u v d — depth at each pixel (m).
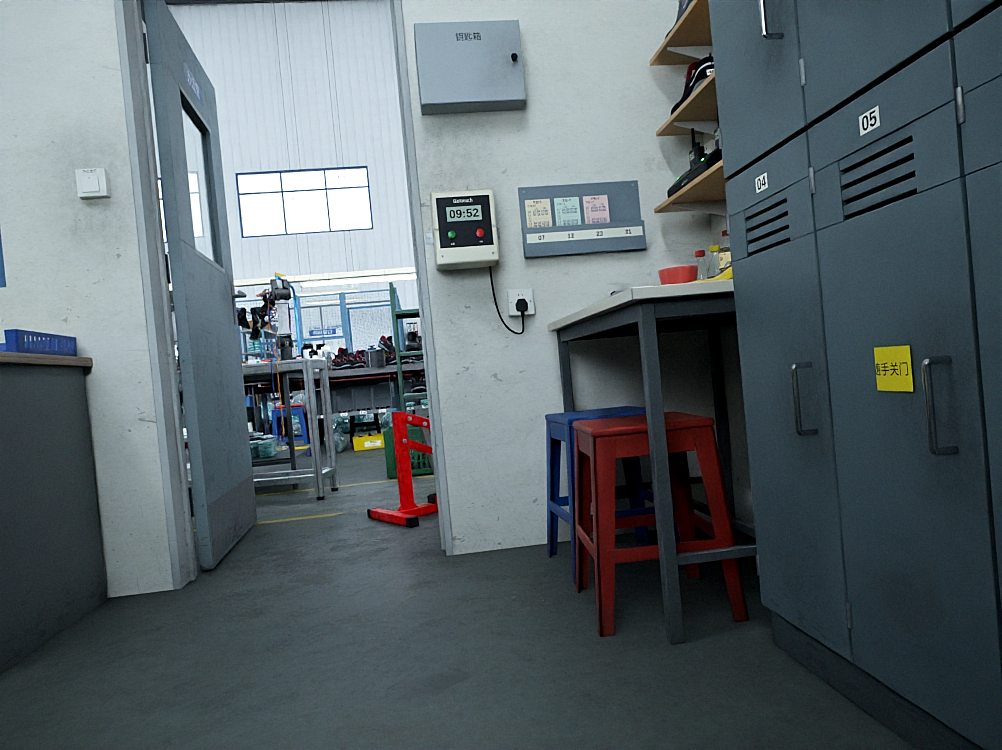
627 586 1.806
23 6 2.127
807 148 1.072
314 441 3.666
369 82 15.989
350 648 1.557
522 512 2.317
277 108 15.746
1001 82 0.718
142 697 1.400
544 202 2.305
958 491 0.830
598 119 2.343
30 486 1.787
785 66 1.108
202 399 2.428
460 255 2.163
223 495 2.590
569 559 2.108
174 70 2.477
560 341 2.238
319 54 15.853
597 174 2.344
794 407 1.113
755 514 1.357
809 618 1.194
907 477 0.916
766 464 1.294
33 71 2.131
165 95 2.332
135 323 2.169
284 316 3.787
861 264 0.968
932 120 0.815
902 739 1.009
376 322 16.027
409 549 2.420
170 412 2.236
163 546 2.182
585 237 2.307
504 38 2.215
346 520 3.050
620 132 2.353
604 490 1.508
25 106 2.129
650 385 1.406
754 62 1.201
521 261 2.314
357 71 15.938
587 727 1.124
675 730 1.090
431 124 2.277
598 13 2.342
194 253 2.511
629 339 2.359
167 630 1.798
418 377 5.056
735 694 1.186
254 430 6.311
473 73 2.203
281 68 15.754
